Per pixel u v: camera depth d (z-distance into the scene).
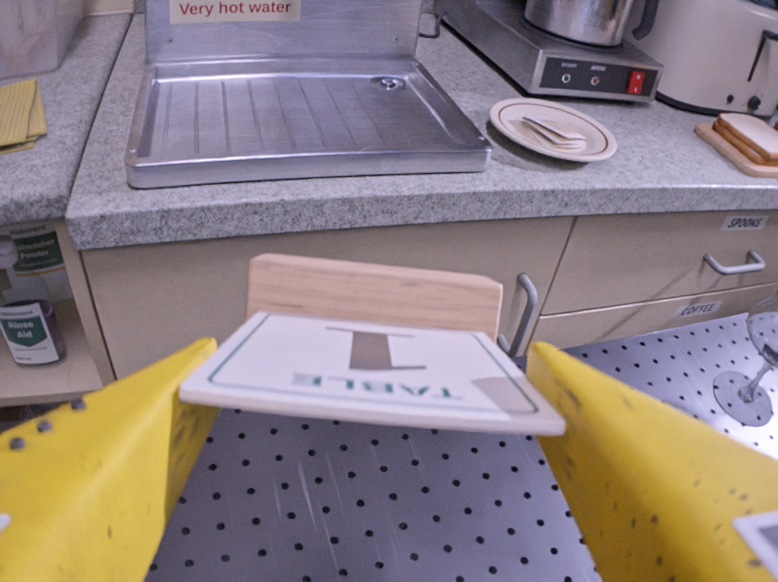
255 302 0.178
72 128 0.528
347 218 0.506
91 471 0.068
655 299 0.767
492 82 0.753
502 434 0.473
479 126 0.634
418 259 0.590
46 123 0.533
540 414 0.106
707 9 0.706
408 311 0.181
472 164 0.537
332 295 0.179
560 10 0.692
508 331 0.712
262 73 0.654
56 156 0.485
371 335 0.161
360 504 0.416
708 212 0.679
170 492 0.094
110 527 0.069
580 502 0.093
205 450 0.423
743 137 0.684
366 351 0.141
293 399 0.100
